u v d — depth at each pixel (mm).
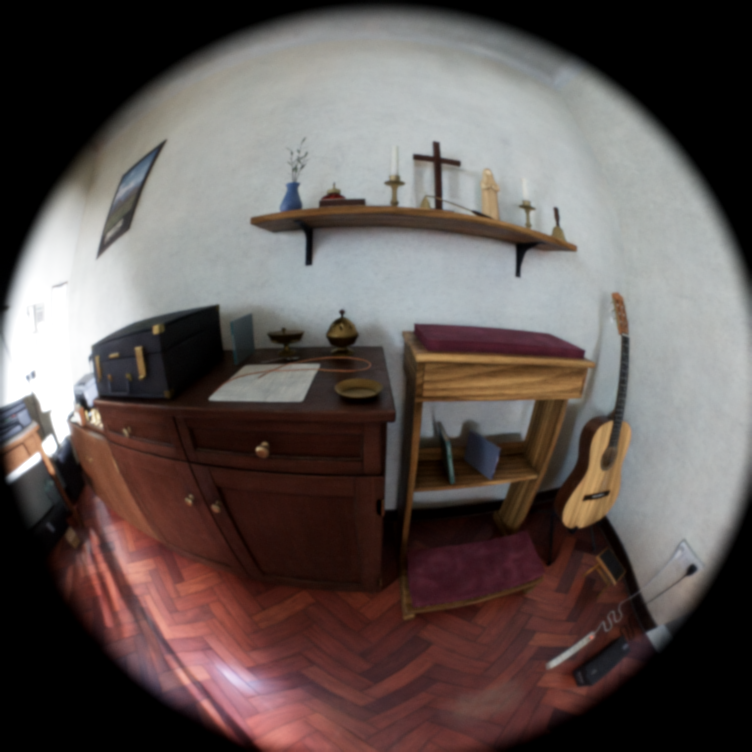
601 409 1055
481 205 731
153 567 627
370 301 848
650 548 407
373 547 647
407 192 715
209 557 710
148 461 532
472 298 855
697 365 321
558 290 843
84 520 436
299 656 501
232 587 746
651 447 683
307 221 630
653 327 668
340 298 840
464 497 1177
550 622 529
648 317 695
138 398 486
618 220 679
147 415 480
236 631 528
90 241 449
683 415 446
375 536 628
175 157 476
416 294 845
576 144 498
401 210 572
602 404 1044
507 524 1040
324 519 610
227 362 736
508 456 978
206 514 599
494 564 774
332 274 810
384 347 905
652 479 622
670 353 554
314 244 769
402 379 949
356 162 663
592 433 809
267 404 495
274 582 738
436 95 497
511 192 704
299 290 822
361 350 844
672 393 550
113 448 518
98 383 452
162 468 540
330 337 764
